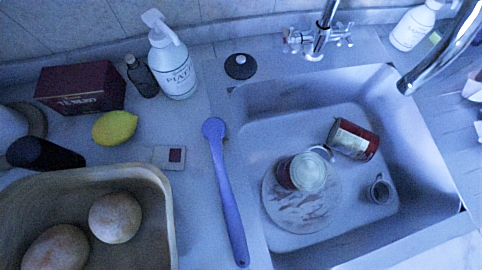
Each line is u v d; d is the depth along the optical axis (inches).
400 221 17.85
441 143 16.52
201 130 14.29
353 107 24.84
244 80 17.09
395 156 21.16
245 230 13.49
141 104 15.96
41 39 13.48
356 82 21.17
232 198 13.12
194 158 14.89
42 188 11.96
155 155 14.56
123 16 13.86
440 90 18.41
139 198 13.51
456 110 17.73
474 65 19.93
